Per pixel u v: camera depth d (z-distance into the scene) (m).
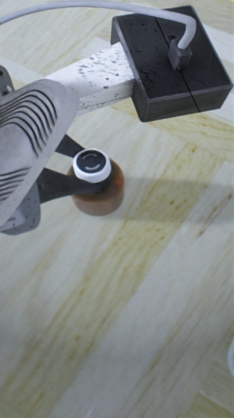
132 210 0.527
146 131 0.579
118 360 0.451
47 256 0.502
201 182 0.543
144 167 0.554
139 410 0.429
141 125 0.584
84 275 0.492
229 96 0.604
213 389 0.437
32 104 0.253
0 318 0.472
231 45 0.648
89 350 0.455
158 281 0.487
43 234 0.515
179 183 0.543
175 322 0.467
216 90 0.267
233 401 0.432
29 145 0.246
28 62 0.639
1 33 0.666
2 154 0.246
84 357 0.452
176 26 0.289
